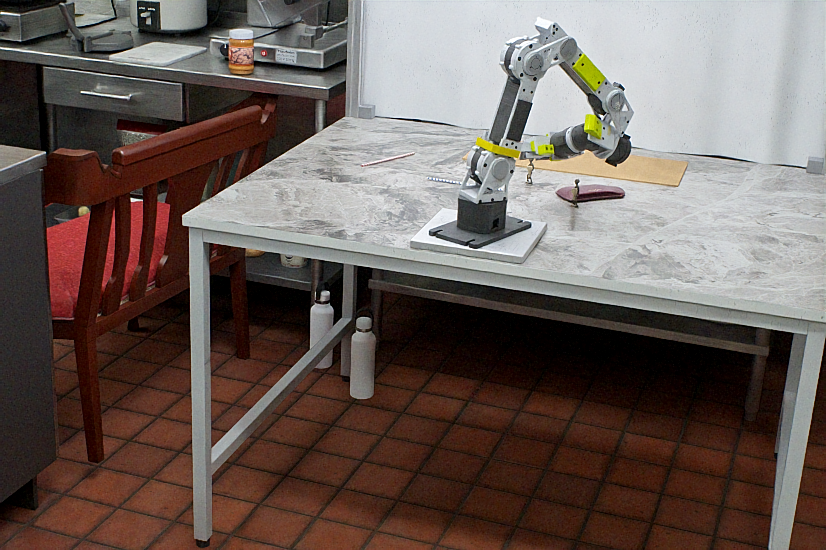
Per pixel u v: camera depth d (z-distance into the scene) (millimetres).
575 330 4474
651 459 3617
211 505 3080
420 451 3598
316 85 3826
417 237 2678
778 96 3370
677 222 2914
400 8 3620
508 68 2632
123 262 3317
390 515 3272
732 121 3452
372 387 3896
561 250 2695
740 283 2557
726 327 3904
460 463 3544
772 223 2940
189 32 4543
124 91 4043
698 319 3954
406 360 4172
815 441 3767
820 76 3335
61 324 3255
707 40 3390
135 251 3599
